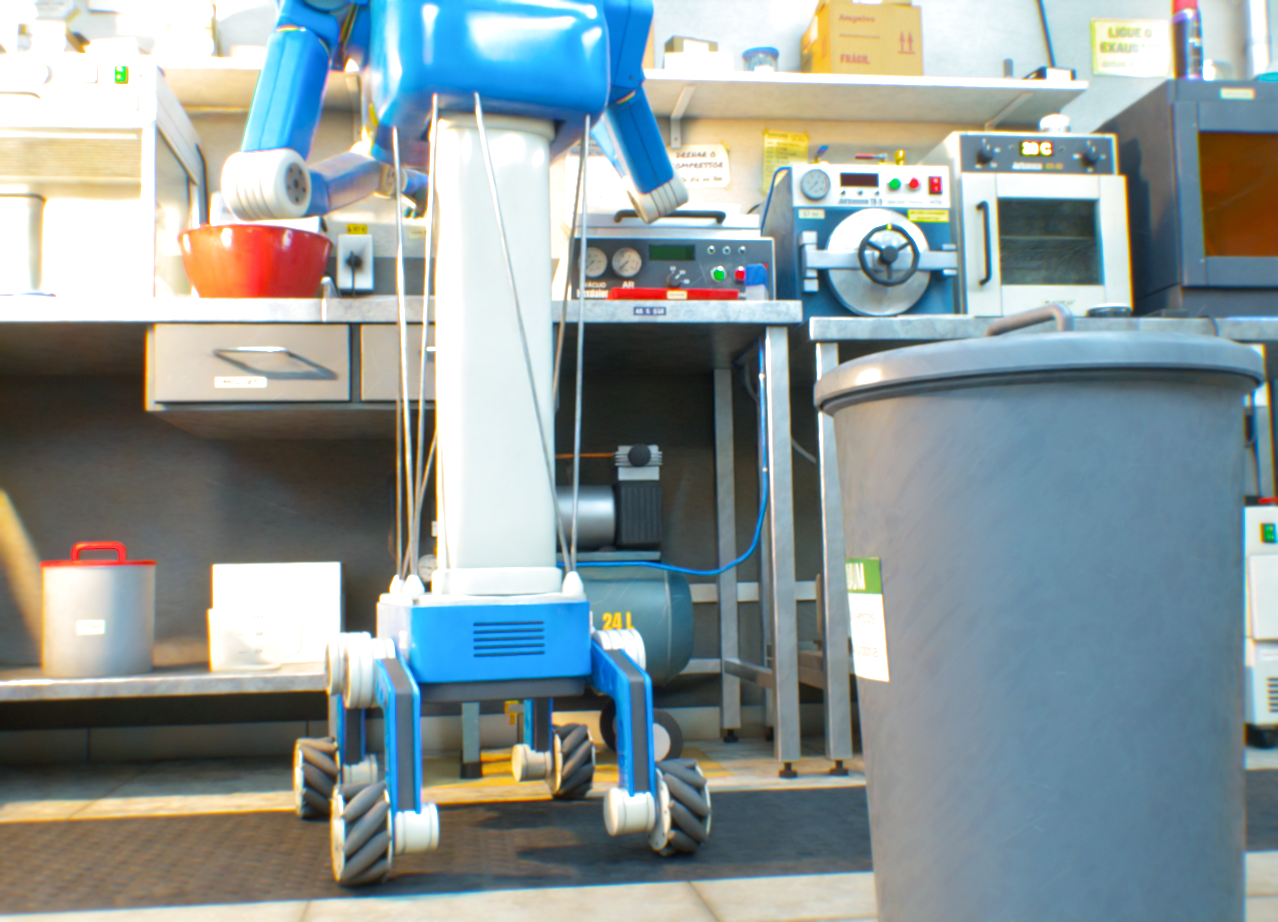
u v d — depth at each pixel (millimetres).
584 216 1862
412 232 3020
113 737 2837
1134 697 1114
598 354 2762
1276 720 2625
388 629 1957
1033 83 2972
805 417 3097
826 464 2465
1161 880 1113
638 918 1464
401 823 1632
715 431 2977
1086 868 1109
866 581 1245
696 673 3012
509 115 1860
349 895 1591
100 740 2834
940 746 1166
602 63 1871
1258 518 2658
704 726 2996
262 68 1939
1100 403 1121
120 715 2851
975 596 1146
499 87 1807
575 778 2186
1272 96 2777
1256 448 3136
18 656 2836
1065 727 1116
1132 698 1114
